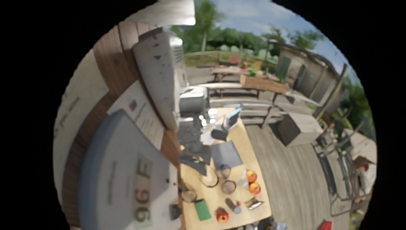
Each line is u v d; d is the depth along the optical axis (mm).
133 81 158
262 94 2755
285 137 1655
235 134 737
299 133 1256
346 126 3159
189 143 224
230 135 732
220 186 553
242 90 2798
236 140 710
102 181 51
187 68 4826
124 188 85
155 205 148
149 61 148
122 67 93
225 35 16013
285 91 1010
